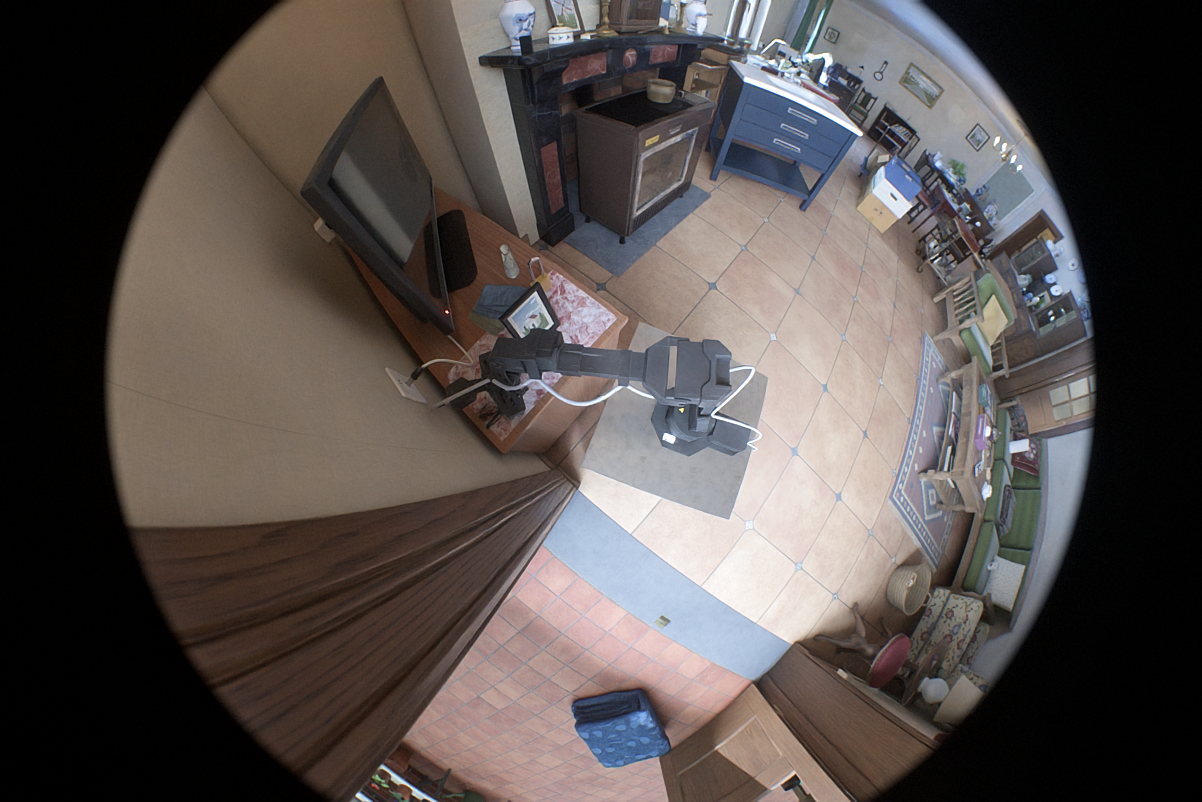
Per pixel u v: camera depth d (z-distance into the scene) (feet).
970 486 2.204
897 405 4.184
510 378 1.597
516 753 2.266
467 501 0.951
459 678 2.843
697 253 4.969
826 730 1.054
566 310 2.326
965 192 5.264
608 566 3.560
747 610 3.285
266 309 0.570
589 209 4.637
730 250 5.025
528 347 1.420
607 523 3.734
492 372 1.516
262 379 0.423
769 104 3.298
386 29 0.941
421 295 1.525
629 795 1.769
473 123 2.462
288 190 1.557
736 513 3.753
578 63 2.117
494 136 2.635
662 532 3.696
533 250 2.509
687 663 3.042
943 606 1.800
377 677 0.180
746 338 4.503
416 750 1.903
